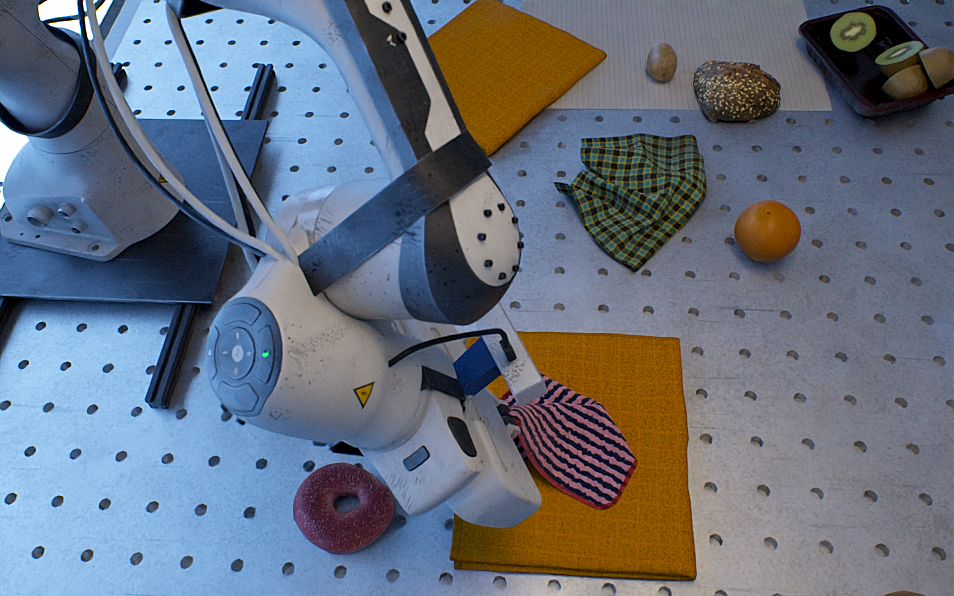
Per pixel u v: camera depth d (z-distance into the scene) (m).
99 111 0.842
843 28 1.096
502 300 0.917
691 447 0.803
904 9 1.172
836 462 0.786
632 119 1.072
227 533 0.778
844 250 0.931
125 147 0.541
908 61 1.043
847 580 0.723
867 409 0.816
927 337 0.860
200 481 0.811
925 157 1.006
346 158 1.060
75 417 0.860
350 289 0.508
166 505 0.798
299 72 1.164
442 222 0.465
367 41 0.440
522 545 0.742
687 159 1.001
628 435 0.798
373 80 0.446
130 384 0.880
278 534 0.775
